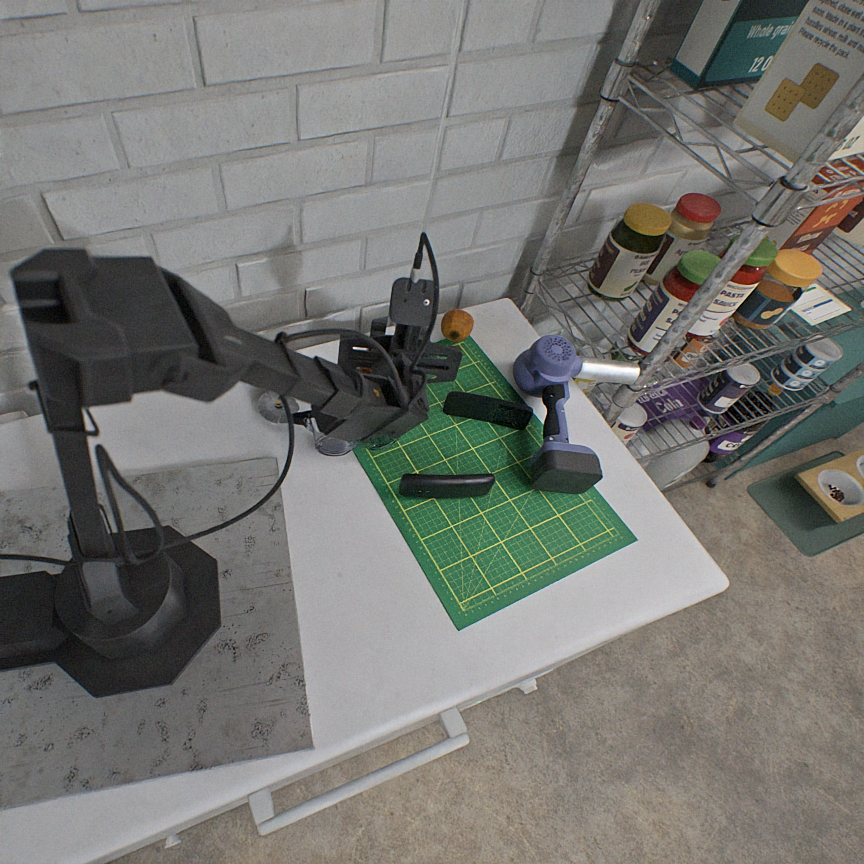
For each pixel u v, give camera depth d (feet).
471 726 4.506
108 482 1.105
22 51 1.724
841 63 1.766
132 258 1.063
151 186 2.218
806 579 5.311
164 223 2.385
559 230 3.045
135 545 1.917
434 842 4.076
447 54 2.211
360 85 2.185
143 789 1.807
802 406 4.445
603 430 2.671
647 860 4.065
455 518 2.375
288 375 1.276
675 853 4.094
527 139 2.687
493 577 2.237
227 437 2.567
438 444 2.580
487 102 2.444
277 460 2.510
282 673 1.965
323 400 1.428
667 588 2.248
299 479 2.460
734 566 5.356
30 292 0.955
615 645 4.903
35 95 1.830
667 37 2.500
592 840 4.118
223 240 2.543
